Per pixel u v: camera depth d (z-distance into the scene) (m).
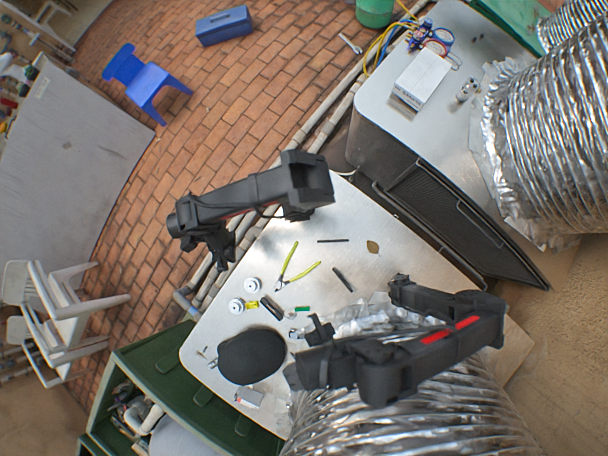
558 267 0.683
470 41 0.735
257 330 0.768
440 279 0.743
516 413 0.343
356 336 0.327
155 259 1.545
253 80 1.503
